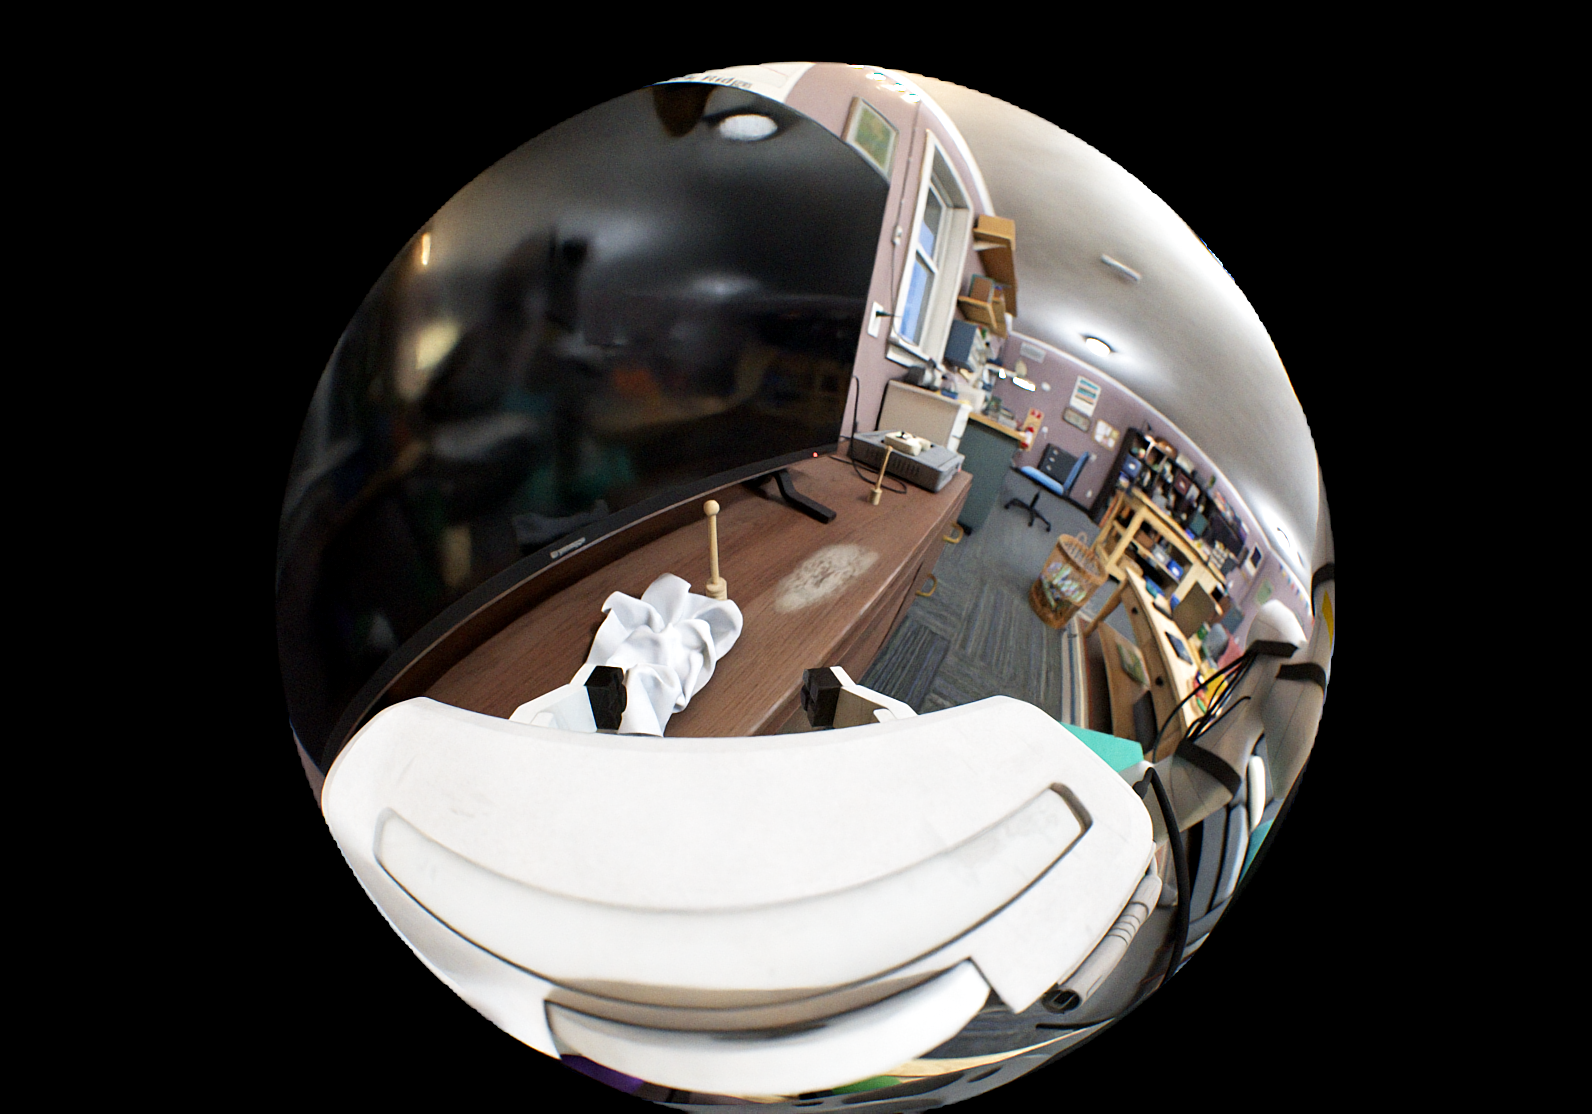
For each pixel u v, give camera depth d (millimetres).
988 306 943
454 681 155
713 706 216
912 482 662
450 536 117
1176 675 441
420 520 88
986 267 1040
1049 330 2162
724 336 226
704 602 271
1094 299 895
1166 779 124
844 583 346
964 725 68
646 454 244
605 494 230
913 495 596
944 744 61
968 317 1261
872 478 628
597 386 167
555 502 191
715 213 113
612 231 77
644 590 292
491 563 158
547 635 226
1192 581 1191
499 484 140
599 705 80
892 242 489
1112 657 943
